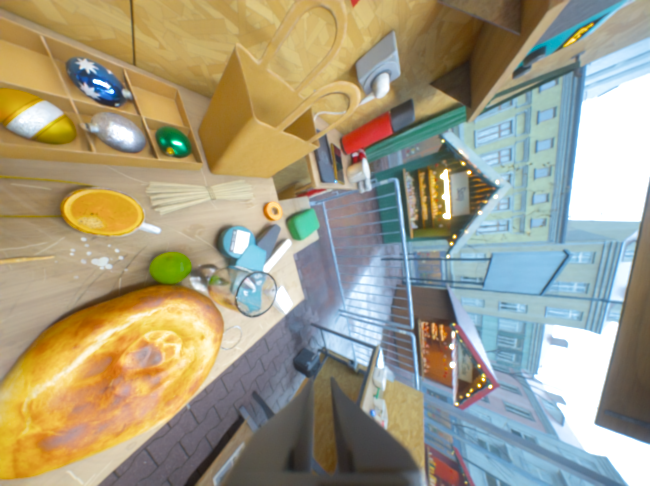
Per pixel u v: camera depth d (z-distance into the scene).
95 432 0.162
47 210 0.169
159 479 0.751
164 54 0.232
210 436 0.945
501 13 0.209
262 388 1.271
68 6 0.166
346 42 0.278
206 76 0.280
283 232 0.474
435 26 0.282
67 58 0.178
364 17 0.245
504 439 0.967
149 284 0.233
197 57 0.247
